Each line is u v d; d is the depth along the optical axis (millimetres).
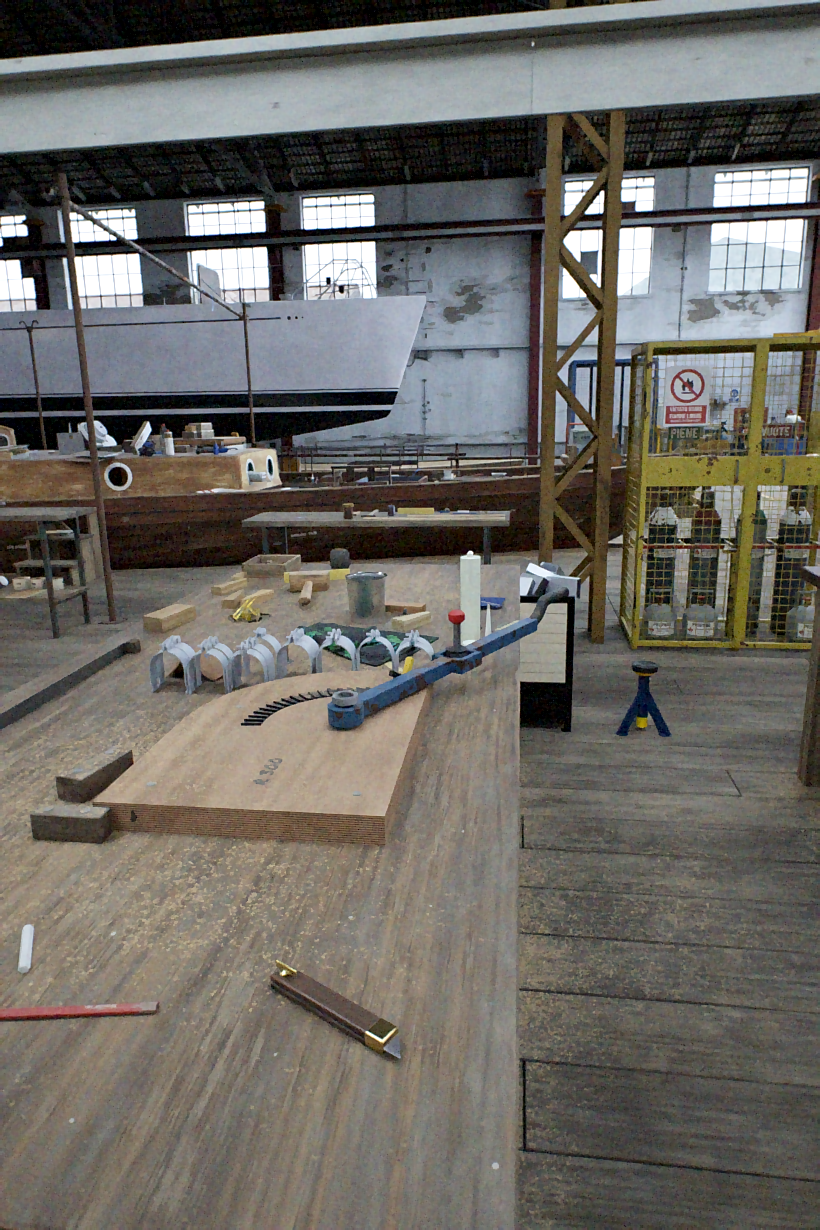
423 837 1082
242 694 1531
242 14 14545
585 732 3495
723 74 2770
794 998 1895
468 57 2865
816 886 2337
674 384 4284
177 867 1022
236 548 7655
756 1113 1588
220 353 15371
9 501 7345
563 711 3488
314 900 946
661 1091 1644
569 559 7619
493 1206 576
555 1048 1761
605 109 2848
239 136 3041
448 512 5017
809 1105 1604
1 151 3171
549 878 2406
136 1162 616
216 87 3005
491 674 1754
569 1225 1377
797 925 2163
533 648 3434
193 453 8193
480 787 1224
